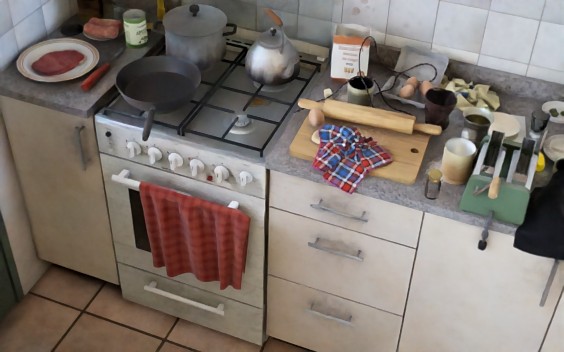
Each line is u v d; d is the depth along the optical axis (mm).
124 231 2626
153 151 2313
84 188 2582
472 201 1987
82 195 2609
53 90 2391
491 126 2278
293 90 2495
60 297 2928
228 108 2409
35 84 2413
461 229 2085
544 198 1985
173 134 2286
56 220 2749
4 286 2795
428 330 2371
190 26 2444
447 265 2182
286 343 2794
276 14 2604
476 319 2266
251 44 2646
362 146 2146
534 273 2082
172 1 2707
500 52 2385
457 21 2377
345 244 2283
